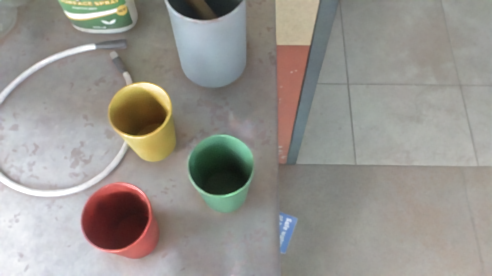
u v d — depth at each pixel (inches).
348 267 50.70
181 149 23.43
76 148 23.48
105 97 24.81
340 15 66.40
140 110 22.51
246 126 23.99
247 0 27.79
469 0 67.53
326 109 59.52
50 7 27.61
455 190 54.59
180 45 22.56
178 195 22.34
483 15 66.28
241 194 19.47
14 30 26.86
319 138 57.68
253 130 23.89
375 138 57.66
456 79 61.48
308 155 56.66
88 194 22.38
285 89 39.78
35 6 27.65
